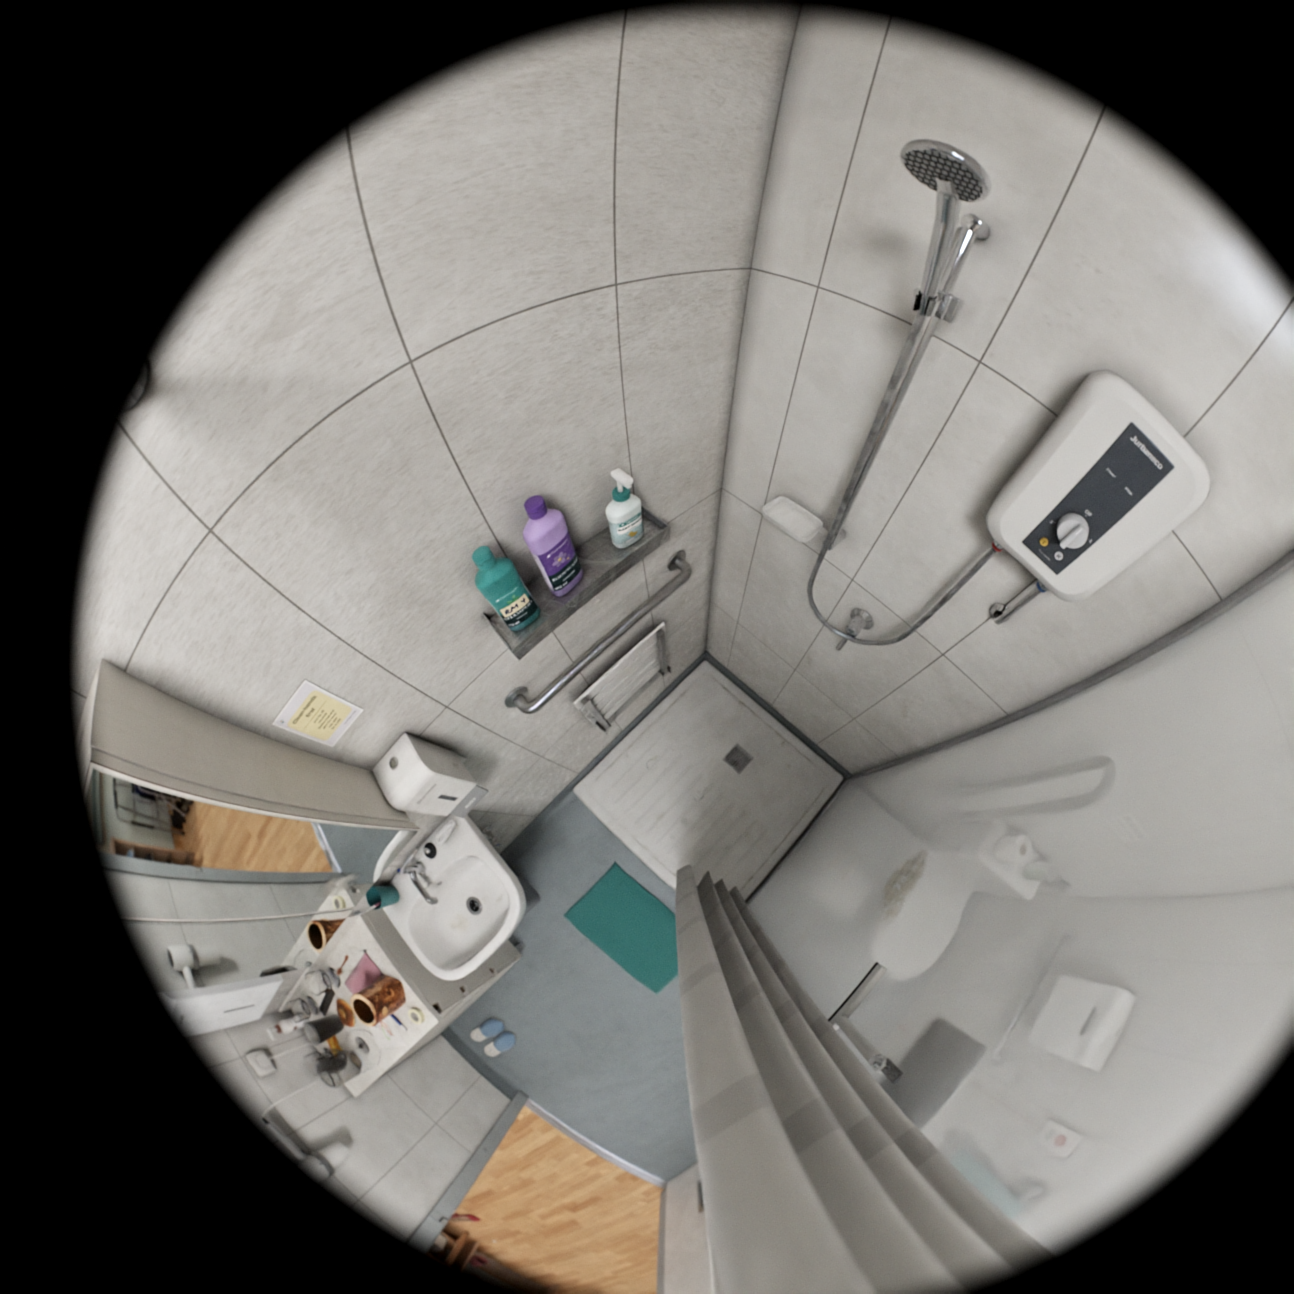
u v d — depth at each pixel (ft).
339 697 1.328
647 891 5.168
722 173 0.825
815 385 1.959
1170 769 0.943
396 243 0.369
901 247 0.998
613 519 2.144
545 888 4.946
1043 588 1.700
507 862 4.995
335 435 0.700
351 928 2.056
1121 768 1.254
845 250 1.155
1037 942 1.040
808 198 0.971
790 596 3.808
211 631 0.525
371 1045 1.471
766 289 1.579
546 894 4.909
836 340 1.634
